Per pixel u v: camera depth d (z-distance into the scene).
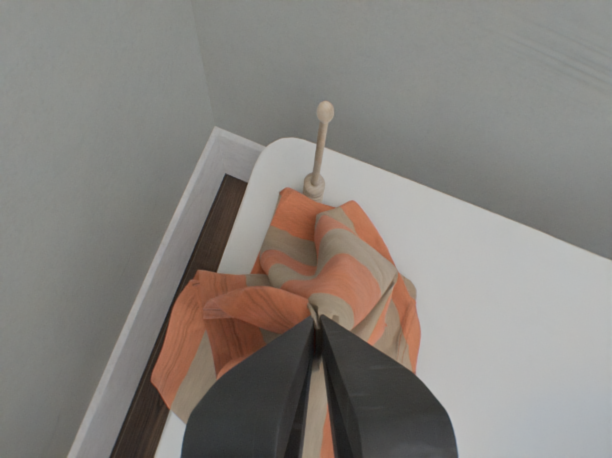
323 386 0.224
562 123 0.488
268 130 0.742
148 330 0.703
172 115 0.601
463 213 0.347
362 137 0.660
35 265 0.387
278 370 0.091
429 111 0.560
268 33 0.554
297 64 0.582
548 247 0.344
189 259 0.824
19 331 0.387
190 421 0.069
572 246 0.348
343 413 0.087
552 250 0.343
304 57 0.566
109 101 0.437
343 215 0.308
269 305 0.158
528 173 0.580
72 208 0.423
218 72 0.660
